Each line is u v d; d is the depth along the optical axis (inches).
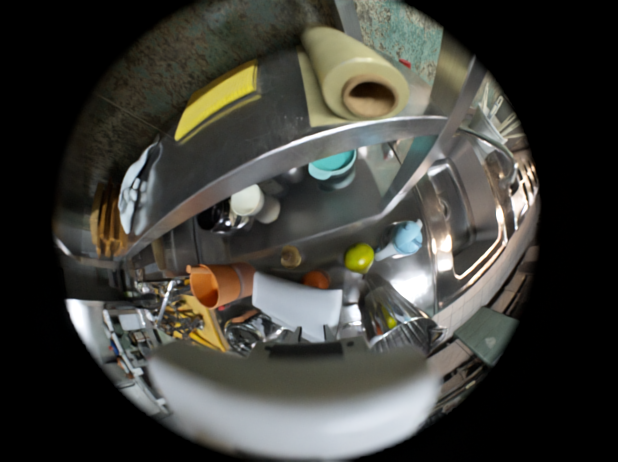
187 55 4.34
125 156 10.07
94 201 5.28
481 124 6.11
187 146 7.02
